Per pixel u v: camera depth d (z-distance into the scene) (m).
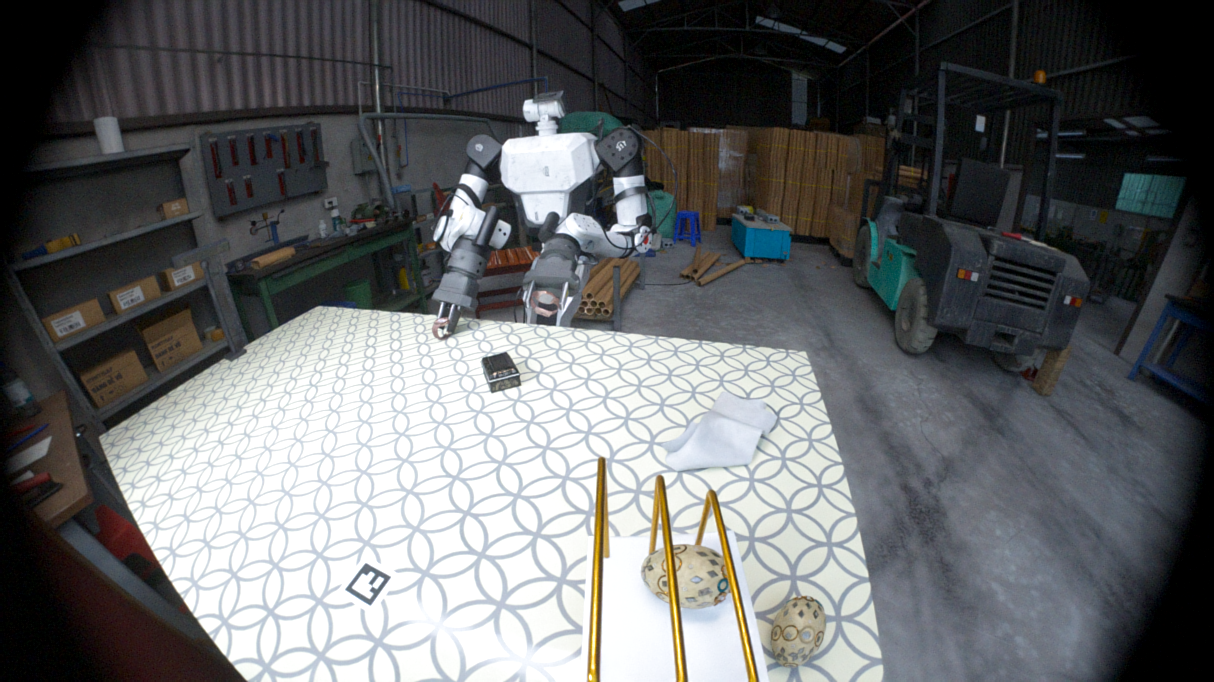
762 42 11.761
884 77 7.402
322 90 2.146
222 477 0.392
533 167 0.974
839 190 4.995
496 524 0.388
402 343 0.804
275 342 0.839
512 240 5.471
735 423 0.484
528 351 0.754
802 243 5.459
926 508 1.119
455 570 0.330
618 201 1.059
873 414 1.695
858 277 3.530
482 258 0.827
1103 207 4.539
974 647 0.605
